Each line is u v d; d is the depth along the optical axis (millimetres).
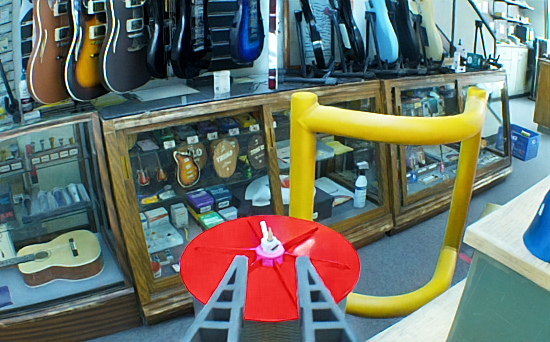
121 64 1577
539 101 4564
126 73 1622
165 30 1641
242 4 1776
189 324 1869
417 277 2194
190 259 925
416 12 2625
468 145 1555
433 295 1472
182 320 1891
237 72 2322
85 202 1776
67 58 1406
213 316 151
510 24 6147
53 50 1417
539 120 4627
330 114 1252
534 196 468
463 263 2289
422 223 2716
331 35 2336
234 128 2202
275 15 1886
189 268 894
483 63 2996
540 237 348
